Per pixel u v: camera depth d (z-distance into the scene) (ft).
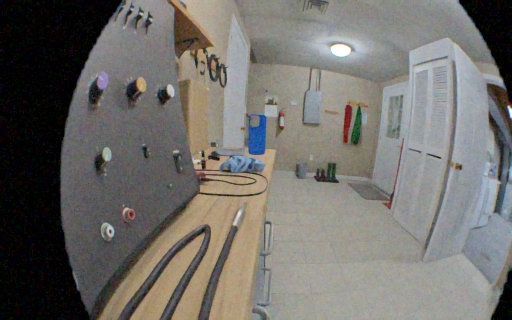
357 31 5.509
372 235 6.128
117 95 0.292
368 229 6.539
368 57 7.706
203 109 2.152
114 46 0.212
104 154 0.232
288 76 11.205
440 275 3.811
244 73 7.428
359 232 6.305
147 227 0.411
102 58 0.172
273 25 5.947
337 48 7.144
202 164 1.409
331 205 8.537
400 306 3.151
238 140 7.760
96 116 0.215
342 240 5.773
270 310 3.185
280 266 4.450
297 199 8.904
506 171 6.805
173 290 0.342
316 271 4.362
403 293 3.502
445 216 3.986
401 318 2.839
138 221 0.376
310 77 11.118
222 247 0.538
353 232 6.290
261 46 8.099
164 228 0.570
